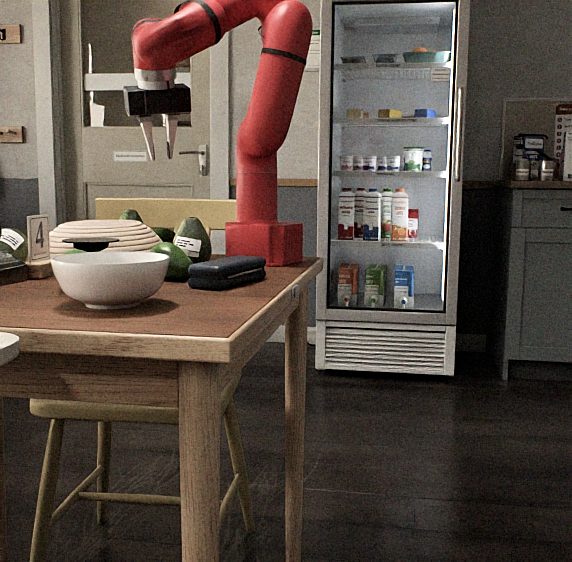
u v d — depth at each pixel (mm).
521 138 3341
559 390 3162
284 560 1737
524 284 3223
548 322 3228
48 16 3971
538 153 3546
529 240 3187
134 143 4084
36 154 4106
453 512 1997
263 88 1267
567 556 1771
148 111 1352
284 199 3910
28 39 4022
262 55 1271
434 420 2753
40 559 1503
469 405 2939
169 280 1170
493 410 2879
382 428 2658
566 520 1958
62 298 989
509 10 3598
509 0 3592
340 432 2611
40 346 795
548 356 3241
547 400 3017
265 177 1384
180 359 771
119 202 1820
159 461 2329
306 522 1929
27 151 4112
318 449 2446
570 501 2073
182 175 4064
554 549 1803
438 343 3222
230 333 782
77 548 1782
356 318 3223
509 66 3633
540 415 2825
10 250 1246
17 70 4056
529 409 2897
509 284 3226
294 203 3904
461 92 2964
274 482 2179
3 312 885
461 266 3806
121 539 1830
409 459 2369
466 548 1803
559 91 3611
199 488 818
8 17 4023
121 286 880
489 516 1976
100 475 1854
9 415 2754
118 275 872
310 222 3904
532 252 3199
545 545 1822
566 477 2240
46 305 936
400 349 3239
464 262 3800
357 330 3273
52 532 1860
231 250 1398
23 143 4109
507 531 1893
